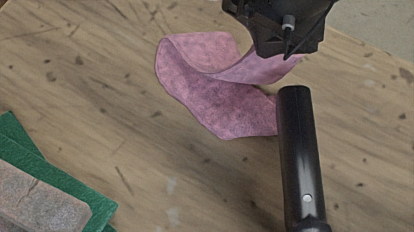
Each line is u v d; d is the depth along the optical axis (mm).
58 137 780
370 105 785
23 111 800
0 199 645
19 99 809
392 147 756
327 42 833
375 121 773
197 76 804
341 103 787
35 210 638
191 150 764
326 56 822
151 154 764
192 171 751
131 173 752
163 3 875
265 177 743
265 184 739
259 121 749
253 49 702
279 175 744
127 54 836
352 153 754
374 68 811
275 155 757
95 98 805
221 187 739
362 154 753
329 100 790
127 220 724
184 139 771
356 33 1707
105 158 763
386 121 773
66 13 874
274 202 728
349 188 732
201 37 810
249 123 749
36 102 805
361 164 746
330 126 773
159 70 811
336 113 781
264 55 698
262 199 730
